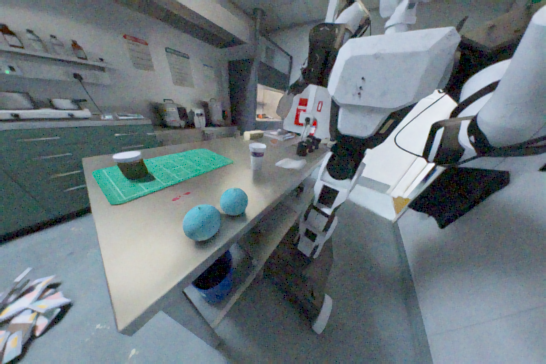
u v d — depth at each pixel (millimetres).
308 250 874
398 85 304
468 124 175
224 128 2282
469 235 752
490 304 545
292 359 662
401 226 1450
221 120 2212
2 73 854
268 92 3099
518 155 142
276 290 914
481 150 157
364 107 372
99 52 1231
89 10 1105
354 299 917
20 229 995
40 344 596
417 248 1090
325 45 373
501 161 157
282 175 602
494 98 135
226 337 701
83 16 1095
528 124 120
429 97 1591
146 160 565
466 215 819
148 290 203
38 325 621
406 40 276
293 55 2513
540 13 94
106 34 1222
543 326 399
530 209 552
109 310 729
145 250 253
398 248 1325
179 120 1674
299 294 762
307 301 732
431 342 689
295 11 1975
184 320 326
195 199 395
